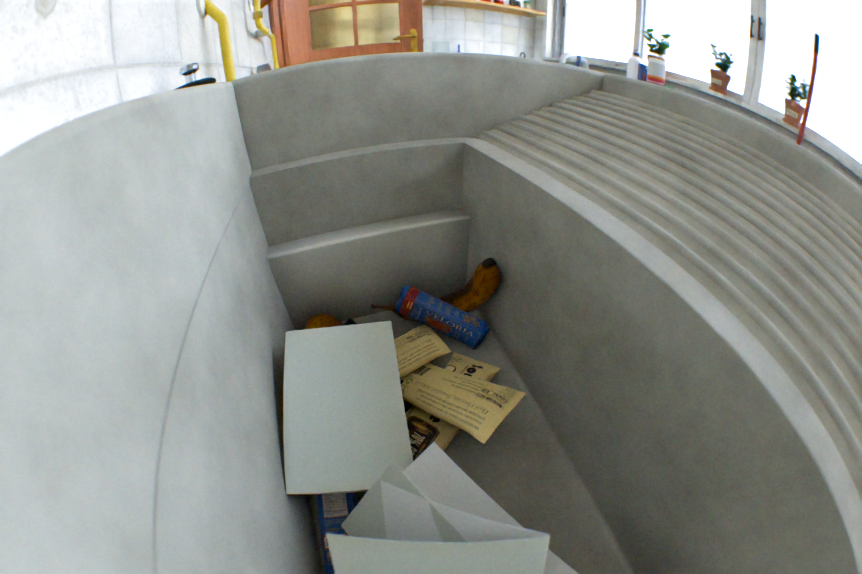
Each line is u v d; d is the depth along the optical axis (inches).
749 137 7.31
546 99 14.46
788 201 5.24
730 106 30.52
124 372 2.98
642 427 6.87
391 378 10.41
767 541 2.44
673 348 5.71
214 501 4.21
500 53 73.65
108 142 2.82
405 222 15.05
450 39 68.00
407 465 8.68
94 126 2.40
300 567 6.32
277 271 13.82
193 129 6.15
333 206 13.90
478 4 57.64
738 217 6.07
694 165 7.82
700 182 7.28
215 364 6.22
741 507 3.47
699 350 4.99
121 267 3.30
